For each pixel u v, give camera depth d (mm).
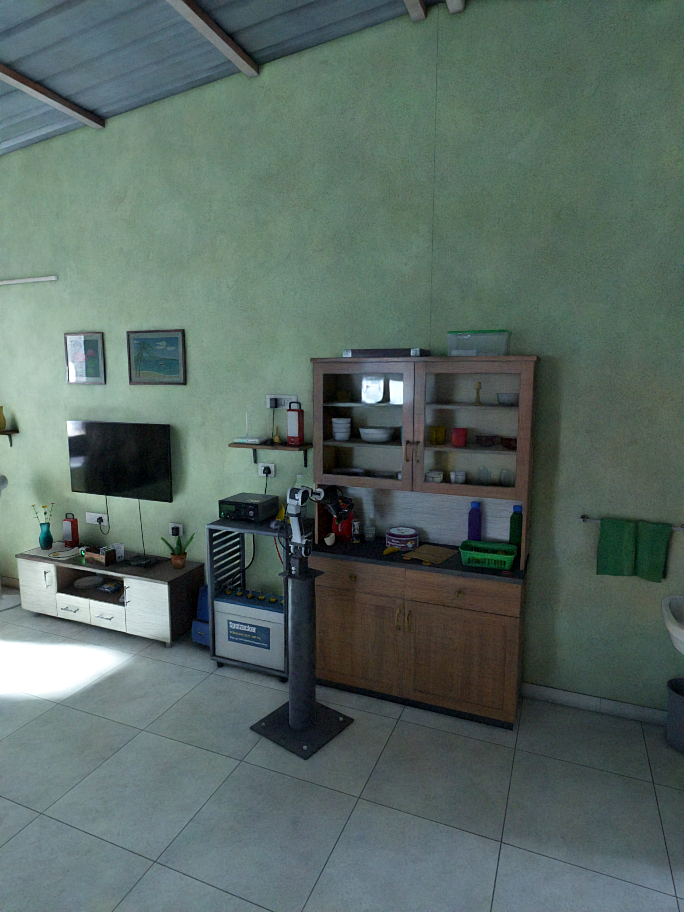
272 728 2861
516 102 2804
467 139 2916
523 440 2697
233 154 3451
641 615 2889
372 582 2999
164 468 3896
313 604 2784
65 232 4054
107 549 3896
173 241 3704
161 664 3518
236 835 2209
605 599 2947
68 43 3005
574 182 2751
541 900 1938
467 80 2879
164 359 3849
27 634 3921
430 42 2925
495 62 2818
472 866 2071
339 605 3105
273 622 3280
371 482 3034
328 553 3067
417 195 3052
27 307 4299
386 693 3054
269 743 2763
